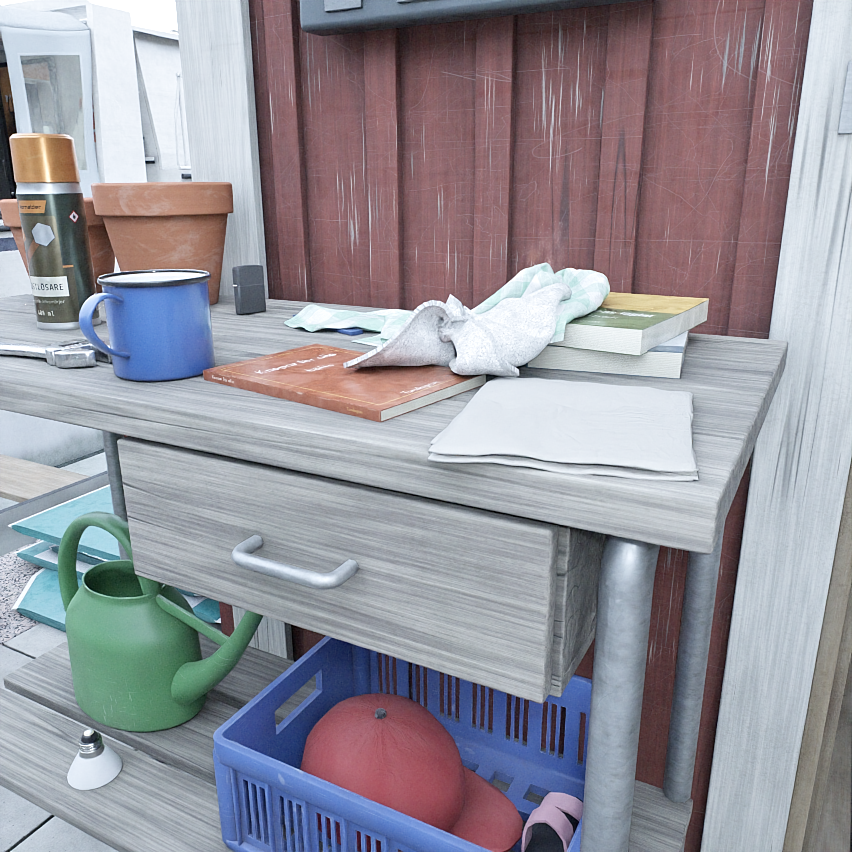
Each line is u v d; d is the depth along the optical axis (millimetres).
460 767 861
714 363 663
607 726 473
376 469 473
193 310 613
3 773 947
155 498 585
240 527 549
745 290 792
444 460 436
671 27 771
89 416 592
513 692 473
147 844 844
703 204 801
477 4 802
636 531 403
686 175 801
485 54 852
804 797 920
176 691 1000
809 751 901
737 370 638
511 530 442
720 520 400
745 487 847
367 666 1017
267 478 523
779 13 713
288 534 528
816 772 929
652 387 588
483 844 810
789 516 817
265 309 942
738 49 748
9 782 938
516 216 900
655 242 834
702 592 811
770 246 770
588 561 494
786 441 798
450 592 475
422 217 958
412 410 533
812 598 829
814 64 698
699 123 782
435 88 905
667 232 826
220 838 851
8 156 6491
